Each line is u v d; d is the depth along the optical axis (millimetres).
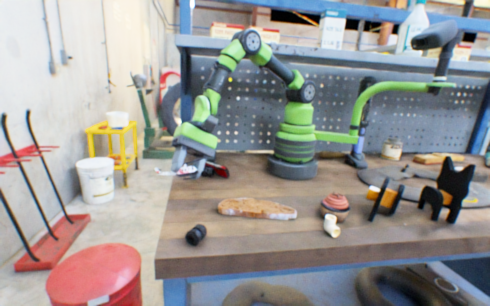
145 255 1651
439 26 622
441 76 676
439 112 1250
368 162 1050
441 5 16943
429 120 1253
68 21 2228
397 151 1087
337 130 1179
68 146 2238
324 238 494
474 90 1249
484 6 16941
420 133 1266
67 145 2221
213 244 457
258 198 656
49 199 1950
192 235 440
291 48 759
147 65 5388
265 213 555
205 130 591
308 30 15894
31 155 1588
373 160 1085
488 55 1538
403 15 1048
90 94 2703
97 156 2911
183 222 524
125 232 1885
